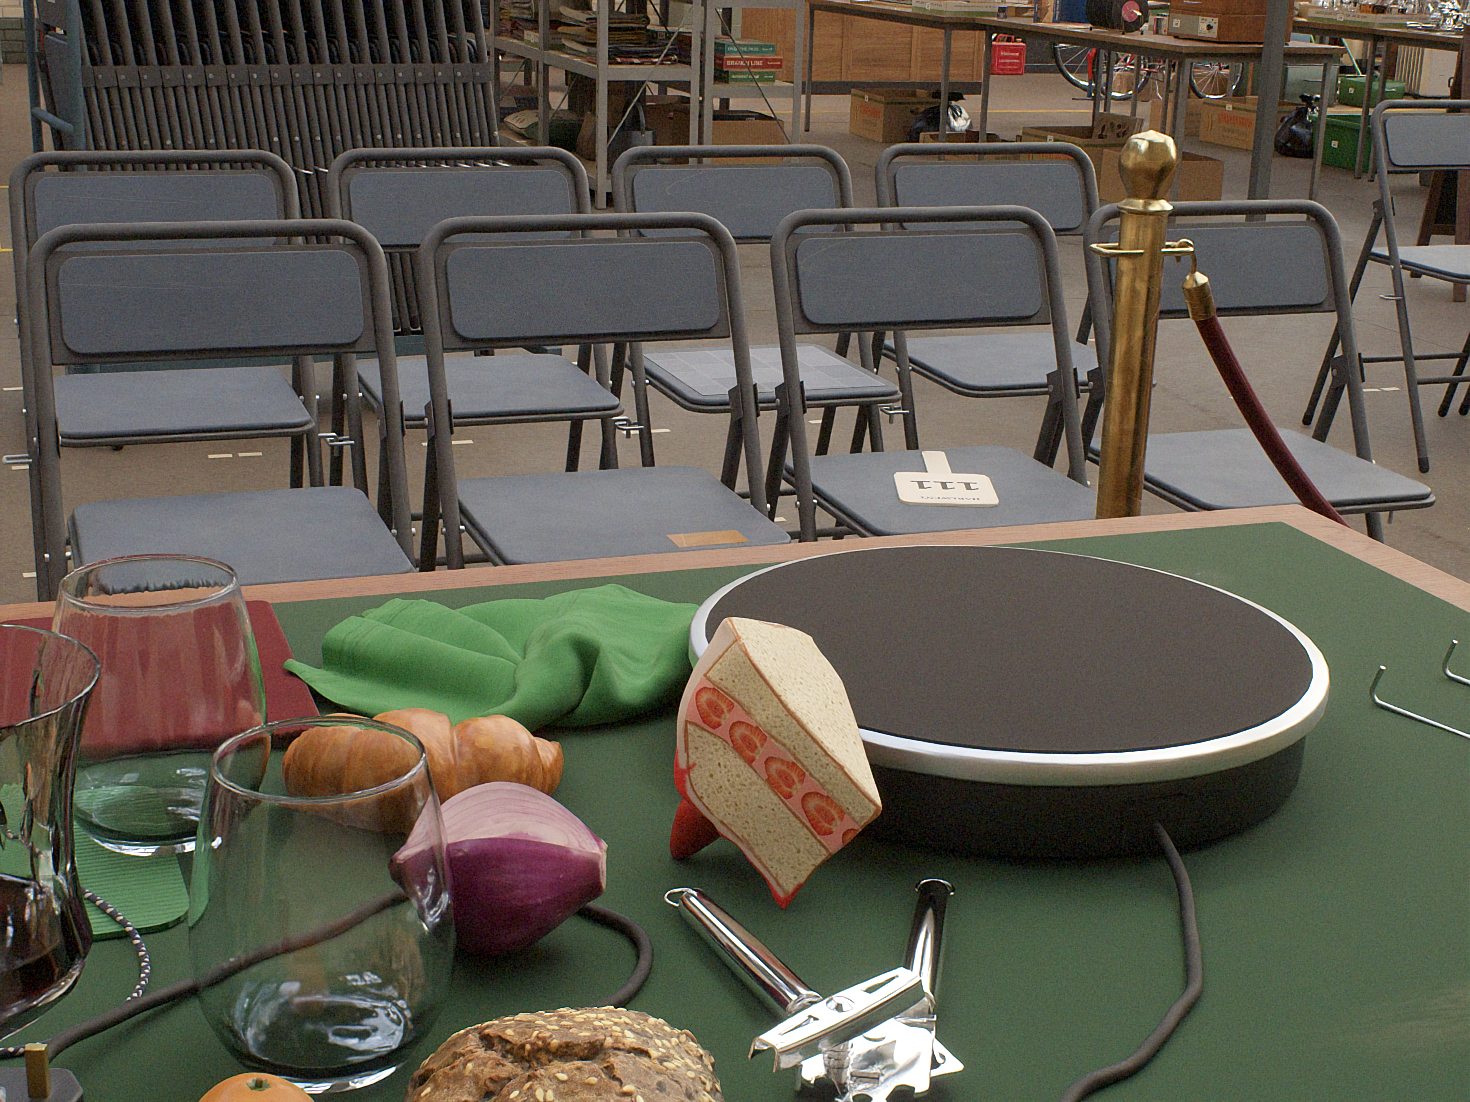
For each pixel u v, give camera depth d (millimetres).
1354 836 954
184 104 4494
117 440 2946
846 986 807
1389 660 1184
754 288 6766
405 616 1142
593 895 811
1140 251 2192
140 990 782
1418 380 4781
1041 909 875
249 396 3167
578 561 1320
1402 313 4788
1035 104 13545
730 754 871
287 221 2570
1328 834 956
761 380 3379
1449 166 4896
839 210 2815
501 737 921
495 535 2521
